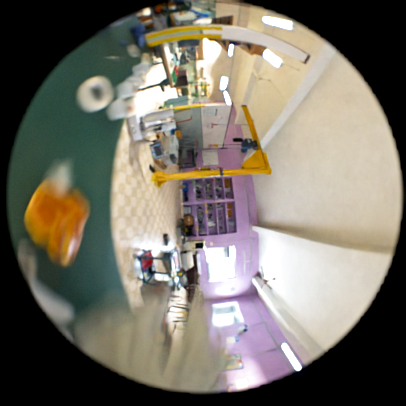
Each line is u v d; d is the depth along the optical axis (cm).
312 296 120.4
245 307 345.3
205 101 582.0
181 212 496.9
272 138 300.5
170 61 74.9
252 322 245.8
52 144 8.1
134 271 127.5
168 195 340.4
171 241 320.5
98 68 10.1
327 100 76.0
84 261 15.4
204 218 541.6
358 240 59.0
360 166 58.4
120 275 26.8
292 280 211.3
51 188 8.3
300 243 183.3
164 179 257.8
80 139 16.2
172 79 99.1
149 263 149.1
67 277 8.6
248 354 99.2
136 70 28.3
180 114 303.6
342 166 95.7
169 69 81.2
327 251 107.8
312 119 132.9
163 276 217.2
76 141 15.0
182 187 484.6
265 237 408.2
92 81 10.6
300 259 201.3
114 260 26.5
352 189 80.1
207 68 347.2
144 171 199.2
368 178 45.8
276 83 183.7
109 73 15.9
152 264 162.4
